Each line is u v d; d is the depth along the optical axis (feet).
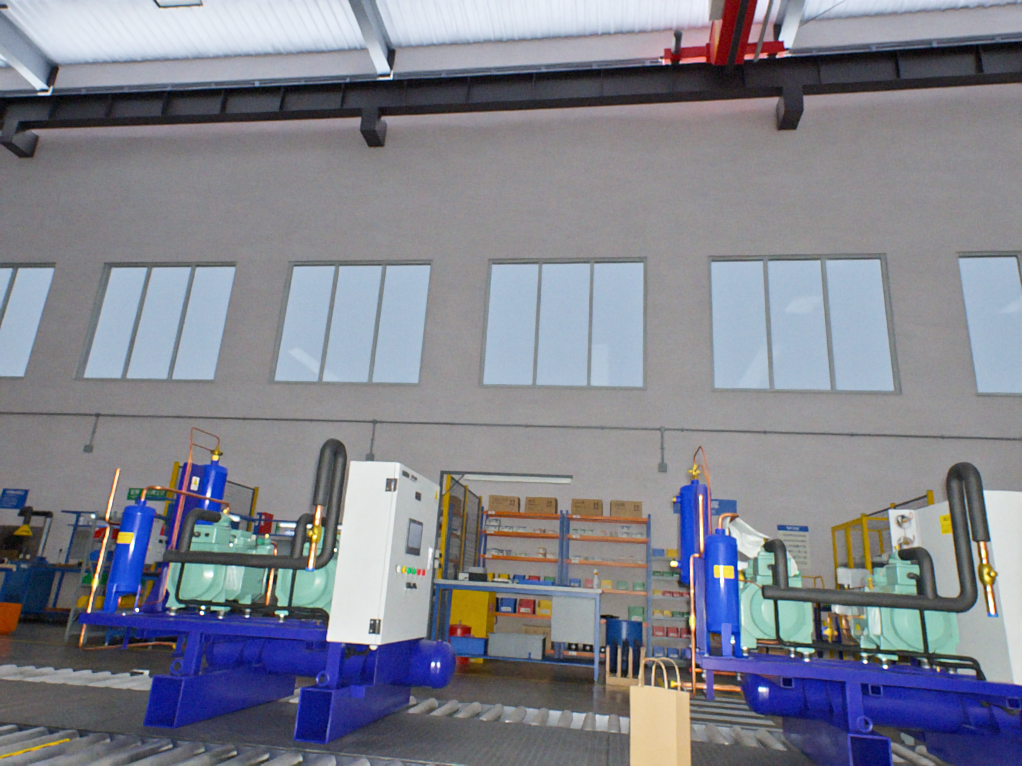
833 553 29.287
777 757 8.621
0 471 39.368
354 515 8.952
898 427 33.075
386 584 8.609
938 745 9.341
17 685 10.425
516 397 36.292
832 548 31.863
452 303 38.525
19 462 39.372
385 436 36.683
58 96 45.625
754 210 37.598
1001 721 8.744
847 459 32.959
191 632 8.685
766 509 32.789
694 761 8.047
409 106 41.273
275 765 6.764
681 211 38.216
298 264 40.971
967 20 39.249
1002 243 35.081
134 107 44.790
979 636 8.387
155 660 21.768
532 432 35.585
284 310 40.130
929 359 33.841
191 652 8.607
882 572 9.315
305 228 41.477
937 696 8.929
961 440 32.502
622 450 34.628
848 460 32.939
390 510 8.904
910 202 36.448
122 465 38.392
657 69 39.817
